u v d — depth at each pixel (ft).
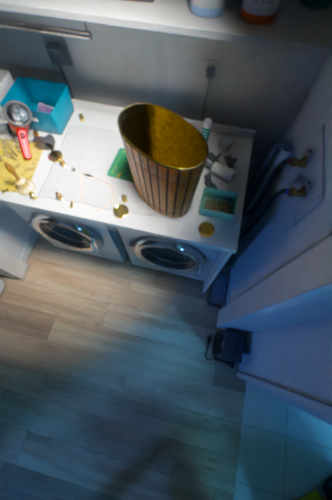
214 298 5.977
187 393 5.246
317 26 2.216
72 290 6.080
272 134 4.237
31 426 5.048
